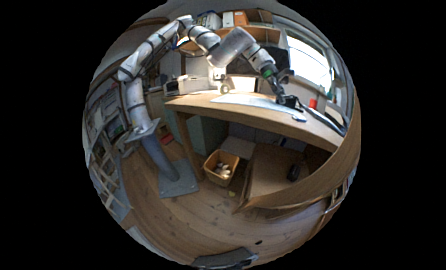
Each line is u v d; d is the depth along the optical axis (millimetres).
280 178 266
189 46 534
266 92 660
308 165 434
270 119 130
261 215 354
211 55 231
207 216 385
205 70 815
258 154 407
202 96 336
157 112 1198
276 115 147
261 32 231
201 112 199
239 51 202
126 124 1519
